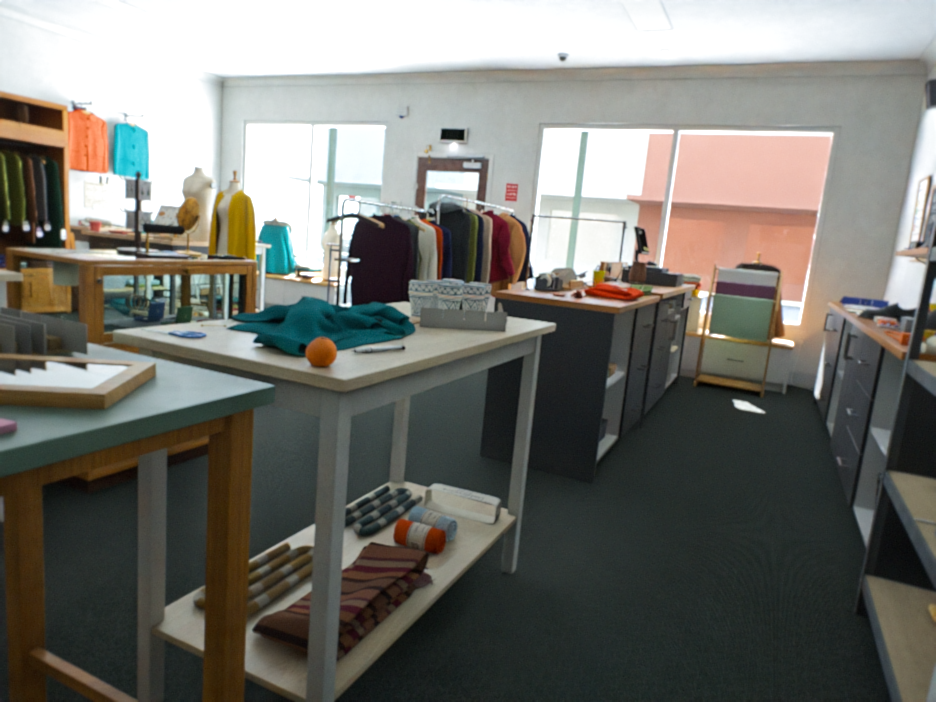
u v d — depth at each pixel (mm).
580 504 2979
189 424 960
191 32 6922
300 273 8193
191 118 8779
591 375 3195
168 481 2819
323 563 1238
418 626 1944
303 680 1356
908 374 2121
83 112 7216
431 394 4771
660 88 6695
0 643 1705
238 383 1109
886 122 5905
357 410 1247
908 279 5100
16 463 740
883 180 5965
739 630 2077
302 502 2731
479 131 7596
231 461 1084
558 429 3301
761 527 2905
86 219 7590
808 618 2186
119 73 7765
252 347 1326
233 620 1149
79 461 851
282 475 3000
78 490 2651
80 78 7357
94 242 6105
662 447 3978
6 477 770
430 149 7876
